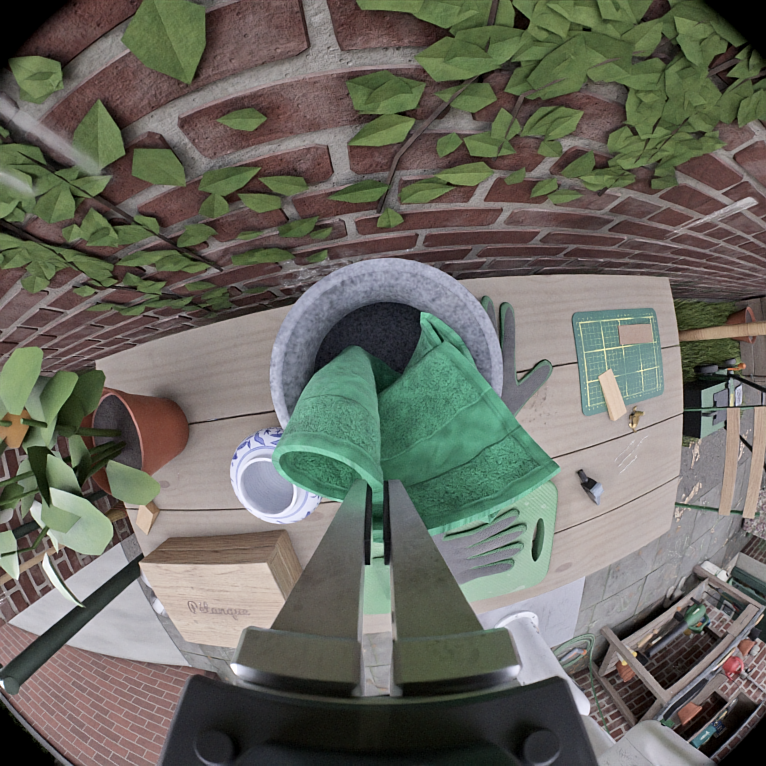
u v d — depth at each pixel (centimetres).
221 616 32.3
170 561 32.5
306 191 26.5
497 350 17.6
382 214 33.1
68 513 14.0
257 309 66.8
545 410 41.9
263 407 40.5
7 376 12.4
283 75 11.5
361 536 8.0
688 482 126.2
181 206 22.0
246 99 12.5
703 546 131.4
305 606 5.4
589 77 10.7
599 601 127.6
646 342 40.4
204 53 7.5
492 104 15.6
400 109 15.9
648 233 38.9
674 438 43.4
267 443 32.6
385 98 14.7
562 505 42.9
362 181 25.1
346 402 13.7
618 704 82.3
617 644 108.8
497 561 39.4
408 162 23.8
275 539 38.3
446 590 6.0
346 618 5.2
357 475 17.2
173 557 33.7
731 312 116.3
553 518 40.0
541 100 14.3
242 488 31.5
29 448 13.4
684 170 17.7
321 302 17.4
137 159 13.0
